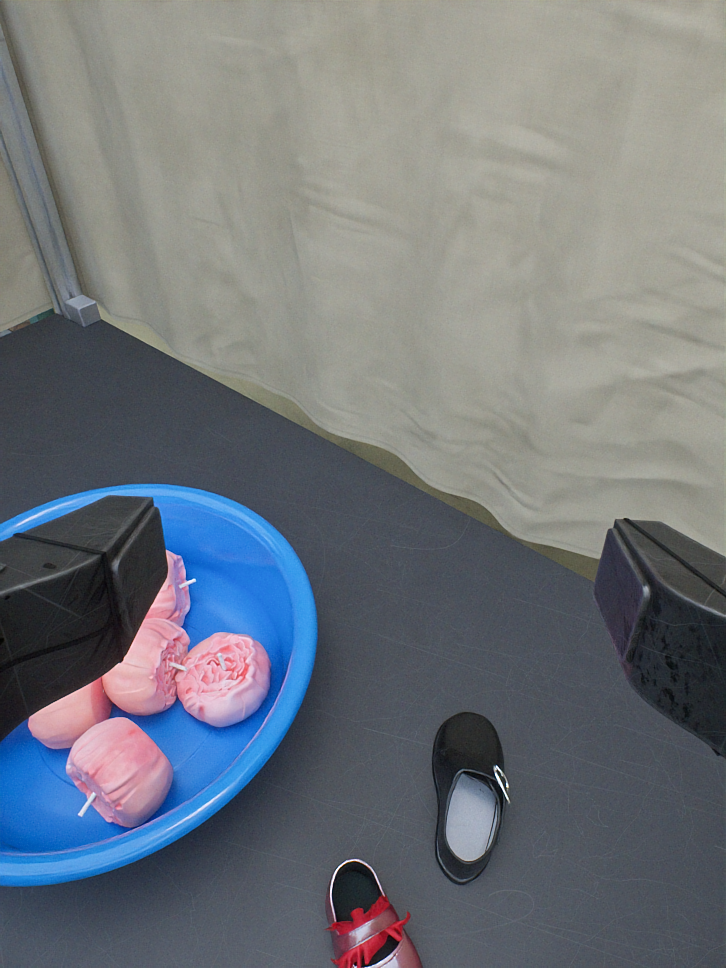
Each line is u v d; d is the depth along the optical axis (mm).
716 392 550
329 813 529
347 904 477
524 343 629
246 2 610
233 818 522
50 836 500
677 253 498
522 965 459
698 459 591
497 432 719
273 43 611
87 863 393
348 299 739
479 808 528
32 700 92
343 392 835
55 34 797
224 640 581
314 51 581
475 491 797
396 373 777
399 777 553
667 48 417
